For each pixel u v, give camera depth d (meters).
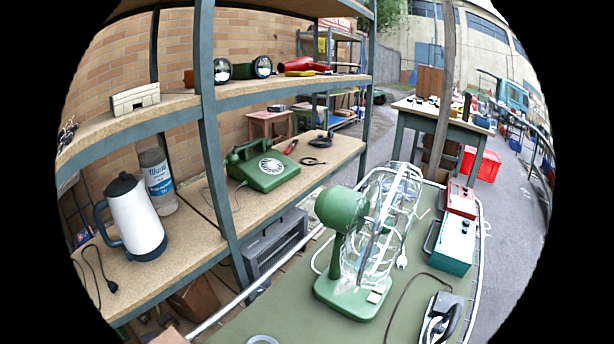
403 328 0.428
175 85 1.541
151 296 0.357
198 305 0.566
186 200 0.688
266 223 0.658
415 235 0.748
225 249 0.539
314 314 0.493
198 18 0.306
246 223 0.607
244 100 0.465
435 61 3.286
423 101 1.462
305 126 2.809
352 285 0.538
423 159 2.321
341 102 3.977
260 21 1.995
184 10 1.291
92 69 0.804
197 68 0.354
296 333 0.441
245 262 0.738
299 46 2.548
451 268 0.556
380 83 8.945
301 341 0.420
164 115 0.324
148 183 0.545
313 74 0.725
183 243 0.514
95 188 1.119
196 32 0.322
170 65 1.432
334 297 0.506
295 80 0.584
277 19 2.165
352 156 1.077
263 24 2.043
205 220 0.606
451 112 1.051
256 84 0.485
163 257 0.459
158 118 0.316
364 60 3.463
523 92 4.763
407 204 0.925
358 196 0.431
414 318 0.449
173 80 1.509
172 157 1.724
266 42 2.176
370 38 0.951
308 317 0.485
